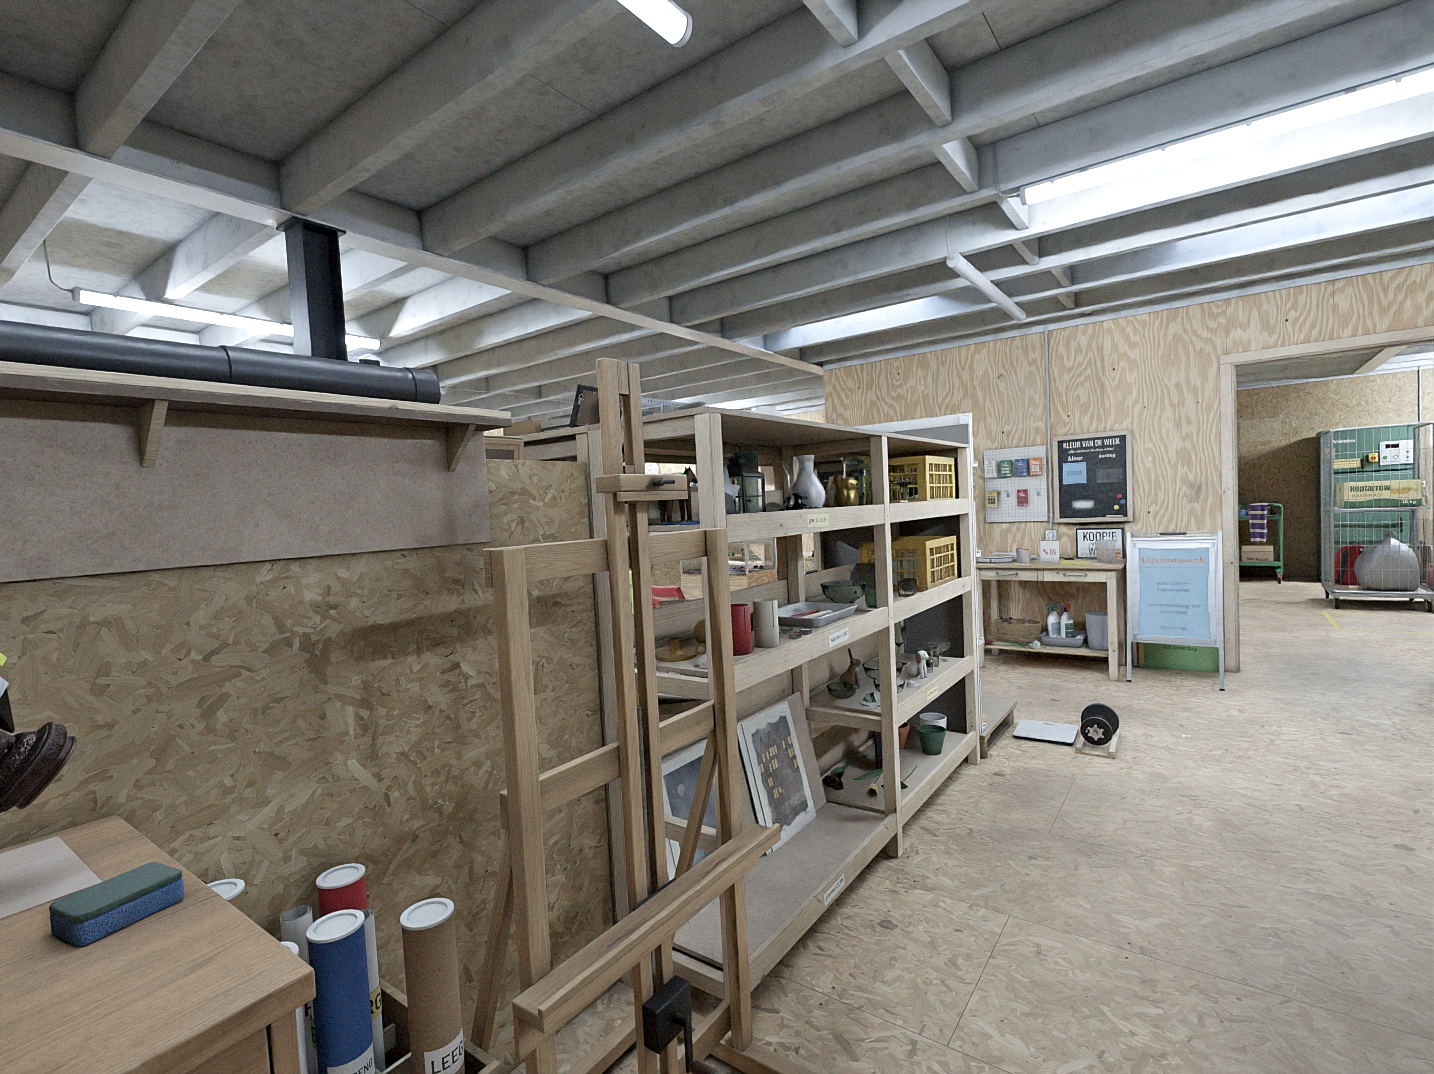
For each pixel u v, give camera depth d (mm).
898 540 3280
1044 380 5089
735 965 1503
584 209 3182
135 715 1030
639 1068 1277
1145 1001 1680
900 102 2391
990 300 4475
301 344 2725
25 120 2092
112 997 605
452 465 1435
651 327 4499
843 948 1937
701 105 2177
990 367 5307
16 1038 561
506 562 1023
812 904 1900
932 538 3183
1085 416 4947
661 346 5378
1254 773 2953
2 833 916
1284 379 8583
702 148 2696
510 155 2675
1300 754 3130
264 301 4146
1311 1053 1504
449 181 2855
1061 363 5015
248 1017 589
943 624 3307
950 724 3320
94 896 716
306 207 2596
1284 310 4263
